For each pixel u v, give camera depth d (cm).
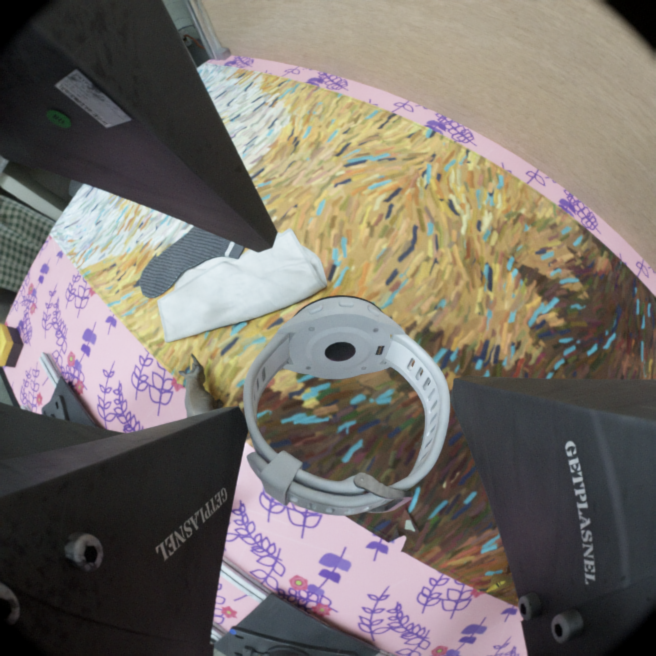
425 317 38.4
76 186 120.2
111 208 49.0
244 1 36.8
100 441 5.1
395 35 33.5
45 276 48.9
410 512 34.0
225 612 33.2
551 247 38.0
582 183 35.7
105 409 41.3
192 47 123.9
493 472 6.5
